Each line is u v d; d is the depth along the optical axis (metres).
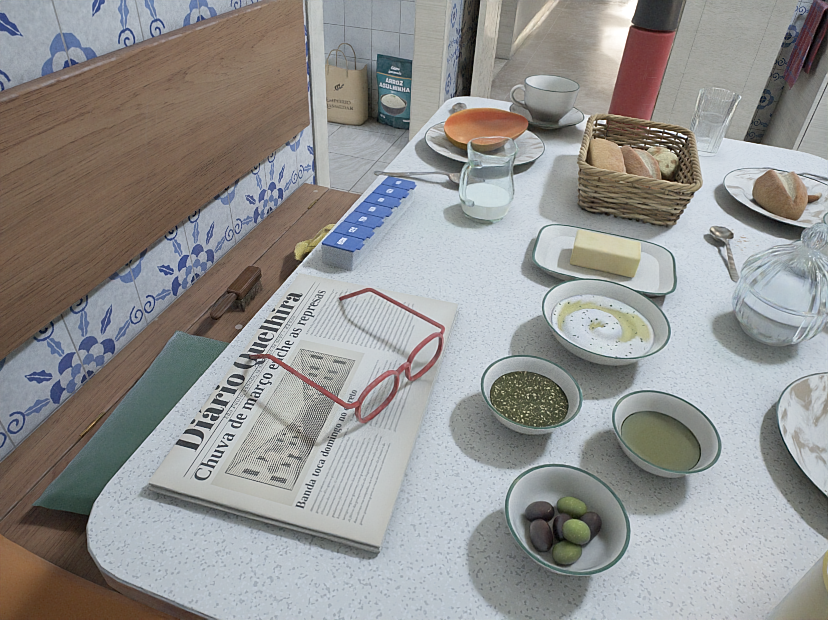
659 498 0.466
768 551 0.432
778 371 0.593
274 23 1.163
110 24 0.815
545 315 0.581
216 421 0.490
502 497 0.460
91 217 0.830
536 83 1.116
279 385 0.527
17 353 0.796
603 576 0.412
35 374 0.834
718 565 0.422
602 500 0.432
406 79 2.873
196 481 0.443
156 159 0.932
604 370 0.581
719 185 0.942
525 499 0.439
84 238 0.827
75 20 0.758
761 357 0.609
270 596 0.389
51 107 0.723
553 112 1.063
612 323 0.600
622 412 0.503
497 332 0.620
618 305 0.626
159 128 0.921
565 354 0.597
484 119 0.998
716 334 0.636
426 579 0.404
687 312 0.665
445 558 0.417
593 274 0.704
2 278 0.714
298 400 0.514
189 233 1.111
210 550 0.412
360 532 0.417
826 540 0.441
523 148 0.987
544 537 0.409
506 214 0.825
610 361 0.546
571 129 1.103
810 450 0.491
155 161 0.931
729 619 0.391
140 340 1.019
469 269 0.711
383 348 0.573
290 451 0.470
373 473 0.458
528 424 0.494
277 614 0.380
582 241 0.708
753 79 2.683
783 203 0.828
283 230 1.333
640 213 0.810
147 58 0.860
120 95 0.827
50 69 0.741
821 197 0.901
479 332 0.618
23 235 0.729
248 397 0.513
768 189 0.849
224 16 1.020
